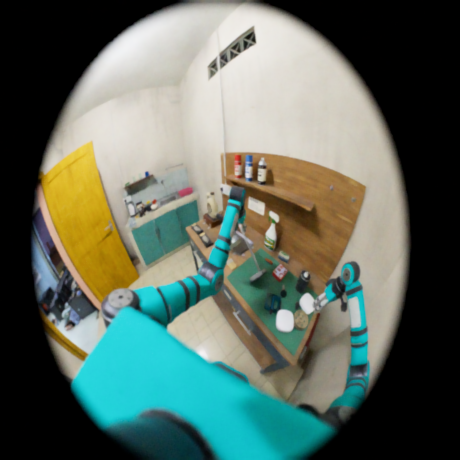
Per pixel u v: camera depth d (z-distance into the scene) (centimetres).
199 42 52.8
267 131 69.7
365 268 33.1
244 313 66.7
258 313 59.9
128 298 16.9
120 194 164.3
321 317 71.4
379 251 22.8
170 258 227.3
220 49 52.5
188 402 5.0
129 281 172.9
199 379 6.4
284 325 49.2
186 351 8.1
